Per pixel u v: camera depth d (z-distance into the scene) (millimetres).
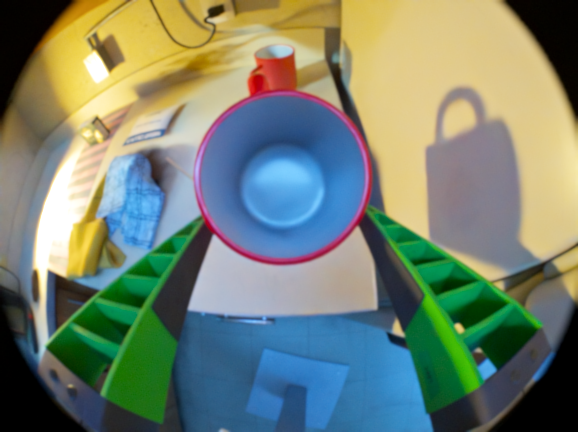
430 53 116
